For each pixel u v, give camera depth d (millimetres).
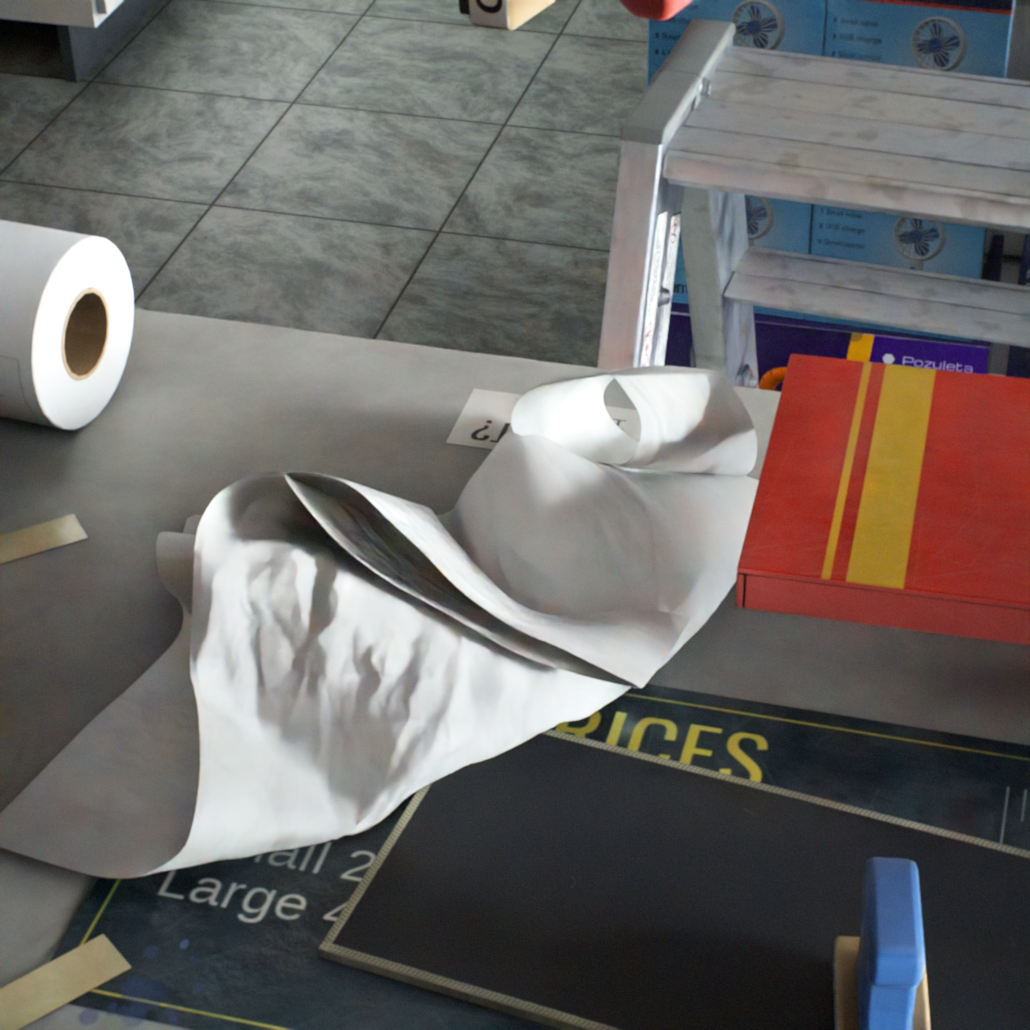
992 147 1550
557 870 751
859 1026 665
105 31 3496
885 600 782
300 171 3168
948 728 812
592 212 3052
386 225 3033
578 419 956
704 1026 694
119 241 3010
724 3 2062
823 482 830
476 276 2915
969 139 1561
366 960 719
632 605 847
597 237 2995
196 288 2903
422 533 828
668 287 1638
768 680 836
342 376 1015
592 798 779
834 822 767
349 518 844
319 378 1014
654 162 1547
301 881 755
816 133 1573
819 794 784
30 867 763
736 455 889
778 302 1817
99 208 3088
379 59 3472
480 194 3101
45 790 786
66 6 3338
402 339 2790
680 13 2081
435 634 799
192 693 832
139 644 860
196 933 736
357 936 728
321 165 3182
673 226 1619
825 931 726
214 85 3406
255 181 3146
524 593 862
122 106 3352
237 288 2901
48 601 883
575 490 857
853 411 869
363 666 790
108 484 949
